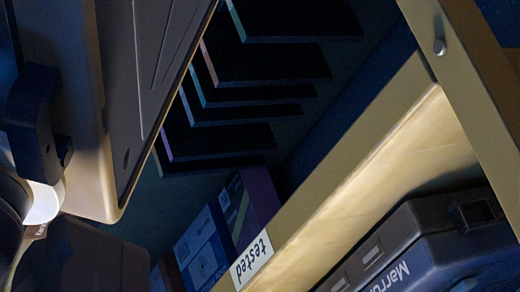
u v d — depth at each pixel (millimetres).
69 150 126
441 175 605
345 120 1237
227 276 706
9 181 128
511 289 747
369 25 1098
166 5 143
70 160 131
